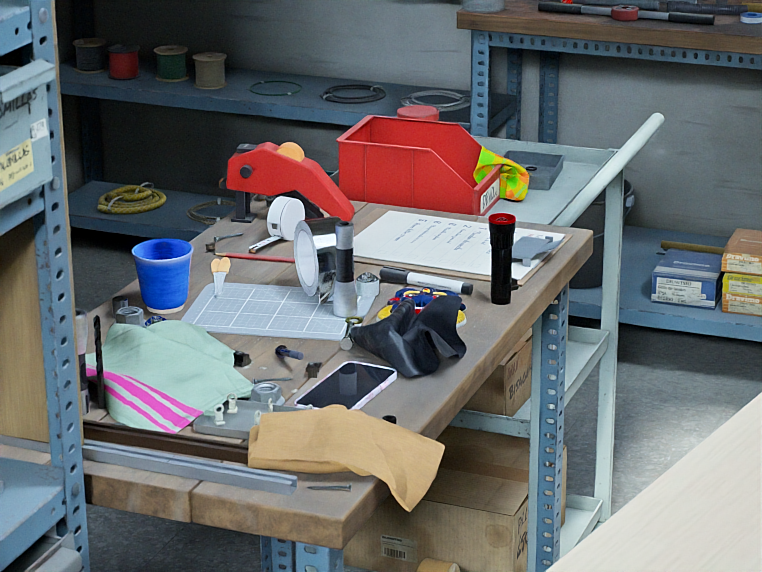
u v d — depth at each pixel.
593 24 4.350
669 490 2.122
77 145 5.632
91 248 5.525
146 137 5.605
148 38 5.492
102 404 2.359
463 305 2.648
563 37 4.387
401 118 3.283
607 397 3.593
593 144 5.109
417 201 3.161
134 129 5.611
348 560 3.497
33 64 1.911
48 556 2.079
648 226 5.130
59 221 2.033
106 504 2.208
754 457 2.195
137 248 2.652
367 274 2.702
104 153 5.676
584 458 4.260
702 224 5.073
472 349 2.526
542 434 3.070
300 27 5.306
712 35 4.259
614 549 2.000
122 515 4.029
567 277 2.842
